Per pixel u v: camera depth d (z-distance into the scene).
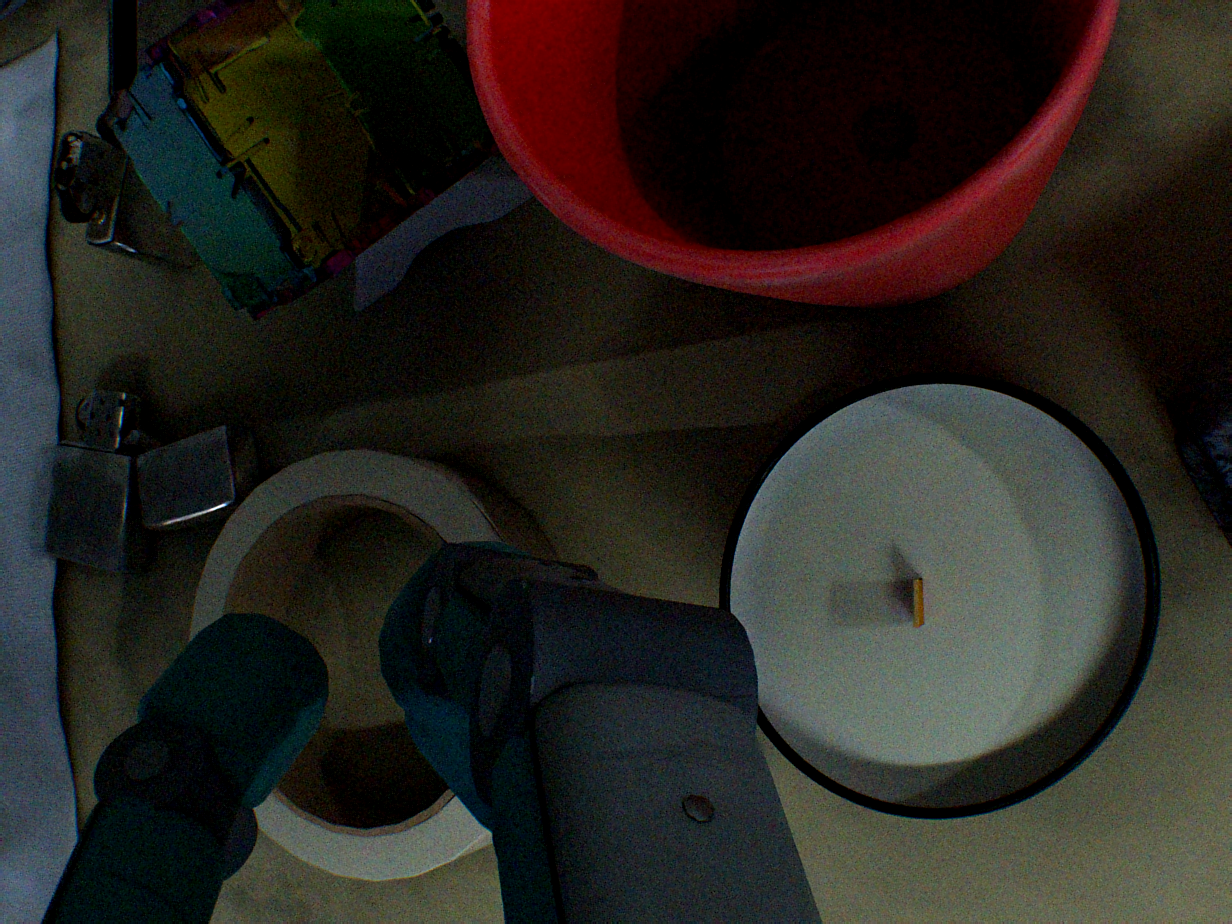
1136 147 0.229
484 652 0.089
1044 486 0.188
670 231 0.188
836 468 0.202
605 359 0.269
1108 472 0.176
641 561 0.260
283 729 0.135
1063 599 0.184
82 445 0.314
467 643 0.096
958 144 0.236
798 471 0.204
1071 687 0.181
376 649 0.283
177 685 0.131
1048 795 0.220
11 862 0.324
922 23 0.242
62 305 0.345
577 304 0.274
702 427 0.258
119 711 0.316
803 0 0.250
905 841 0.230
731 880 0.063
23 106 0.366
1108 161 0.231
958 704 0.188
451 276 0.288
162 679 0.133
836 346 0.249
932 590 0.192
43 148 0.357
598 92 0.209
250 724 0.131
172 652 0.309
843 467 0.201
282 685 0.136
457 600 0.106
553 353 0.275
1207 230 0.221
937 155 0.237
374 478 0.261
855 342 0.248
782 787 0.241
